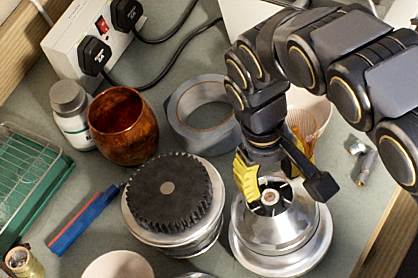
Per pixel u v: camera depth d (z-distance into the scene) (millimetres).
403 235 1457
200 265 1124
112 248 1165
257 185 961
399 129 523
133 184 1075
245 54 712
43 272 1146
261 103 813
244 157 915
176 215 1038
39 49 1379
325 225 1080
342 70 556
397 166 536
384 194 1123
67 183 1240
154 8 1391
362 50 567
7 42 1310
